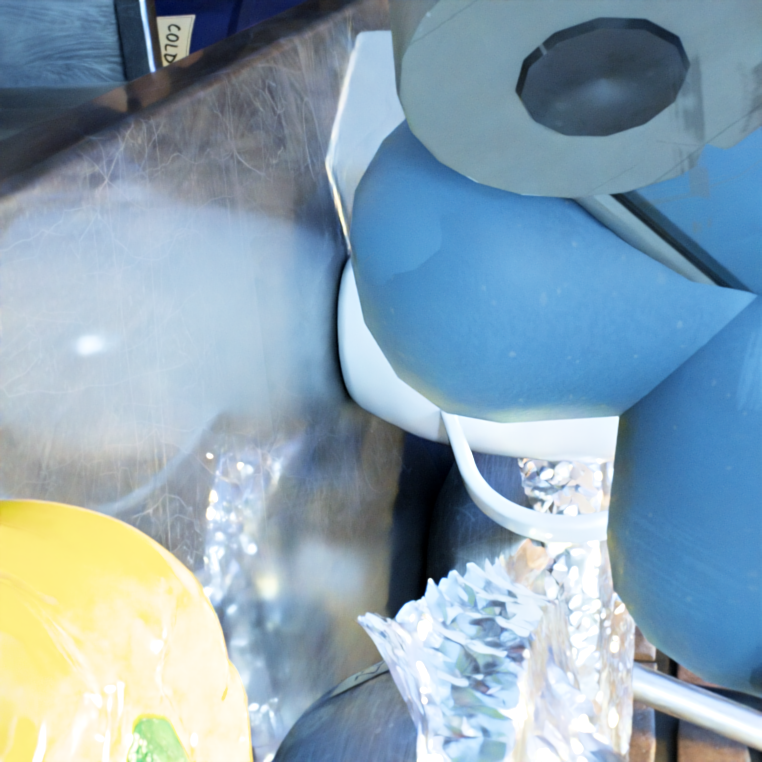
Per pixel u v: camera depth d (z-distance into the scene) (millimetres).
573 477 679
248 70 489
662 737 1562
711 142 82
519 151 82
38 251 340
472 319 98
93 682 221
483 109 79
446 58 75
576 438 564
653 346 98
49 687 204
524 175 84
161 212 413
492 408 103
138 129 398
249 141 488
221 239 460
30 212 337
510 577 522
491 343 98
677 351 99
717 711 1267
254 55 501
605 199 88
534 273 96
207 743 264
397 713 419
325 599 568
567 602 661
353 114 622
